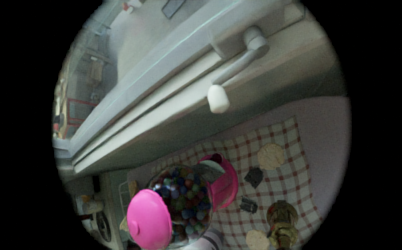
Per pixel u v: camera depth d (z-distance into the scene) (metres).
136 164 0.897
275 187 0.324
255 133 0.363
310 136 0.299
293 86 0.369
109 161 0.571
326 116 0.284
